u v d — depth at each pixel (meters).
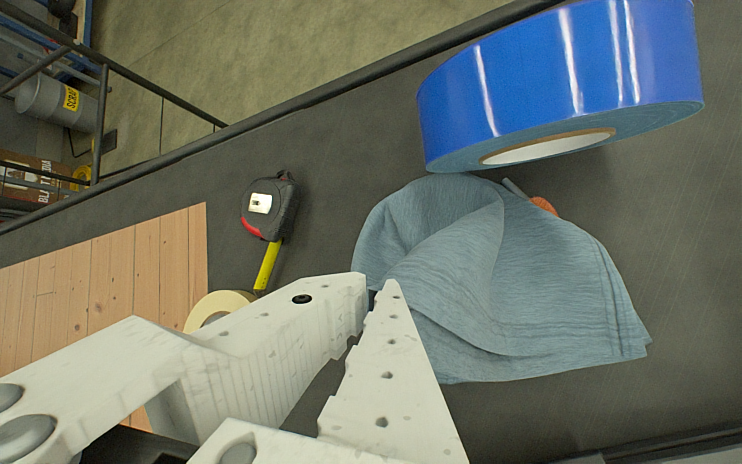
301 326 0.077
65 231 0.587
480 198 0.252
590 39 0.137
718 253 0.221
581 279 0.238
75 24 2.334
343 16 1.542
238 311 0.077
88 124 2.297
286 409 0.075
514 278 0.257
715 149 0.229
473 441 0.268
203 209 0.441
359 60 1.469
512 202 0.262
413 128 0.328
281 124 0.404
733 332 0.213
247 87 1.753
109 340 0.051
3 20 1.931
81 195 0.581
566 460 0.212
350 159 0.355
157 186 0.492
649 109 0.149
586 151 0.262
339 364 0.327
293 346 0.075
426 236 0.277
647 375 0.228
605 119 0.155
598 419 0.236
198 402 0.052
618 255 0.244
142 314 0.465
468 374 0.173
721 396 0.211
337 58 1.523
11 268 0.655
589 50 0.138
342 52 1.515
